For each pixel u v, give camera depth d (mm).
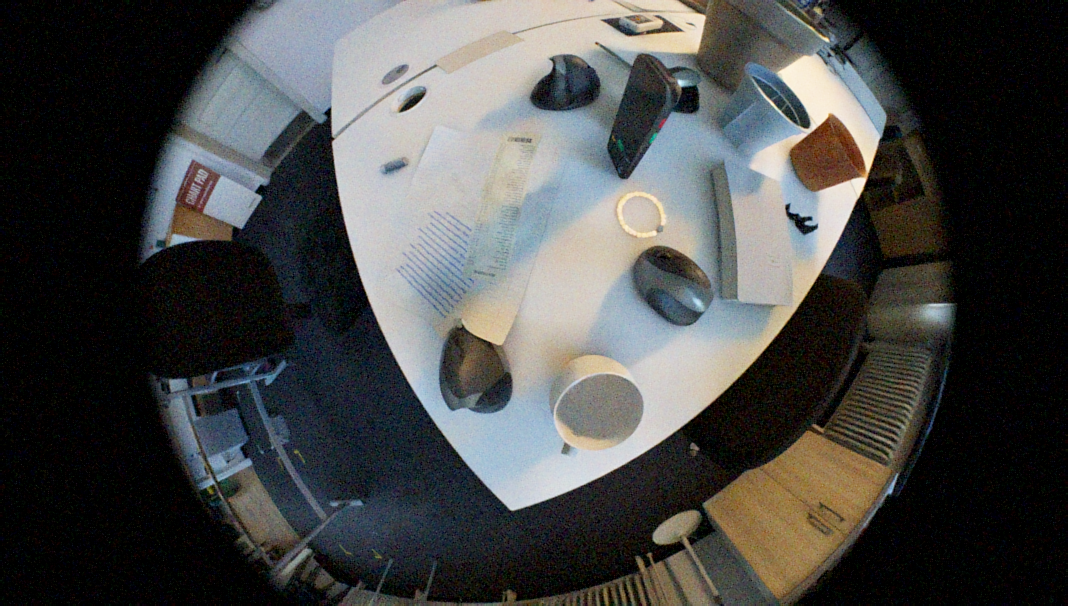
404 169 281
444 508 900
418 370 257
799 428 149
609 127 278
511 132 280
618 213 263
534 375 255
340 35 648
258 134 798
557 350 256
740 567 426
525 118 282
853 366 873
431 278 264
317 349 993
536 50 298
